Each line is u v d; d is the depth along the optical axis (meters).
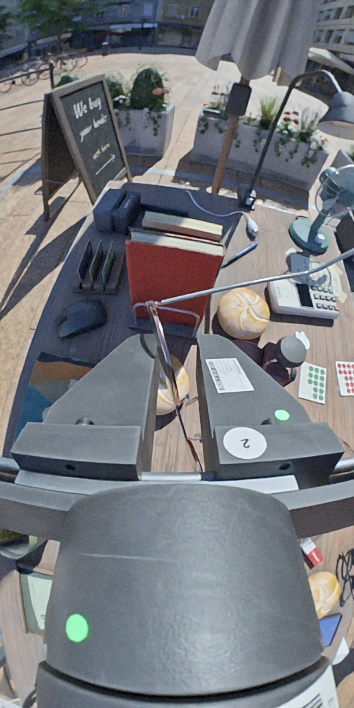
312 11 0.206
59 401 0.084
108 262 0.468
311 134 1.592
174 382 0.109
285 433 0.066
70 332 0.432
